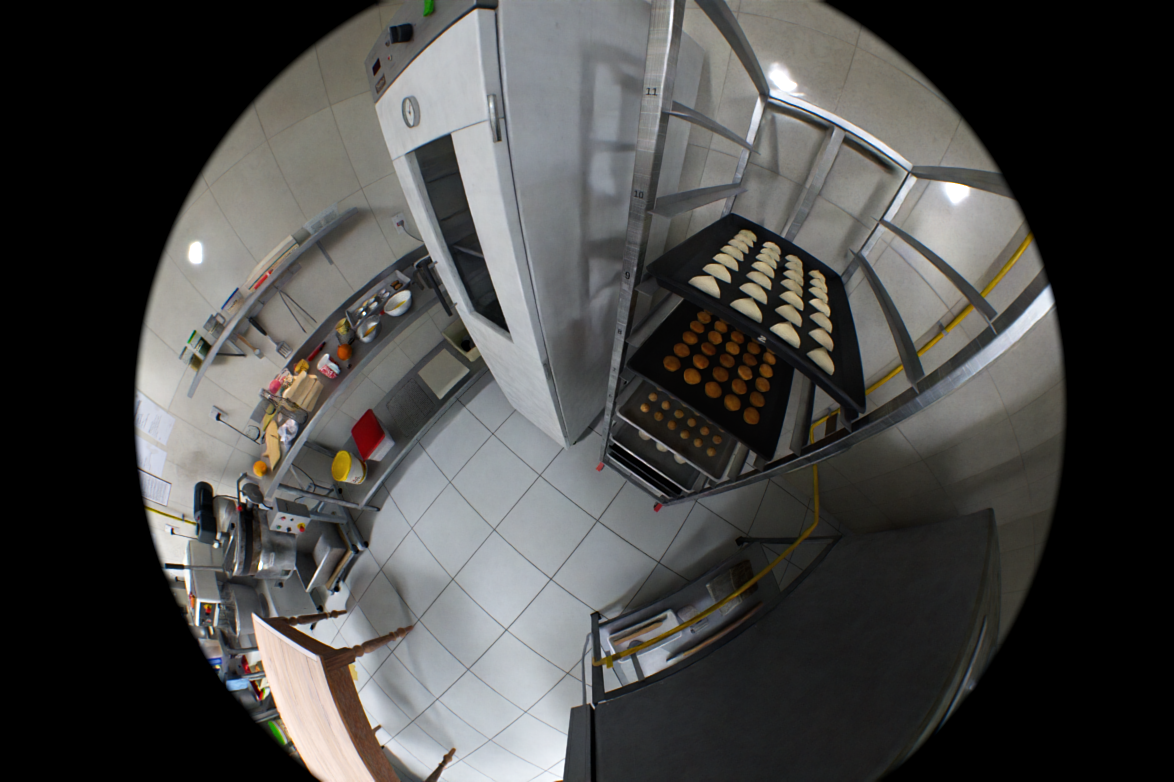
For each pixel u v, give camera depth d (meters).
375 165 0.498
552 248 0.412
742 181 0.485
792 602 0.438
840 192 0.307
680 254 0.375
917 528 0.264
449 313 0.709
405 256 0.998
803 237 0.496
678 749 0.151
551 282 0.477
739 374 0.569
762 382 0.552
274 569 0.369
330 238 0.559
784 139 0.295
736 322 0.301
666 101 0.112
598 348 0.915
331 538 0.845
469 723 0.578
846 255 0.429
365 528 1.126
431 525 1.217
